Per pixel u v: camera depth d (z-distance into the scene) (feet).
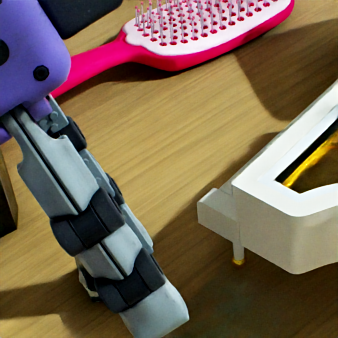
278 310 1.565
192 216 1.700
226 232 1.492
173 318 1.012
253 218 1.426
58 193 0.894
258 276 1.610
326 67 1.952
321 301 1.573
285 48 1.995
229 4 1.941
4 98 0.823
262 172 1.403
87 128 1.856
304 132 1.455
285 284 1.598
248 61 1.971
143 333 1.010
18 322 1.564
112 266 0.947
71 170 0.894
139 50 1.897
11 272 1.632
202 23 1.956
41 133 0.873
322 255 1.444
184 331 1.544
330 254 1.450
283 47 1.998
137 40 1.910
